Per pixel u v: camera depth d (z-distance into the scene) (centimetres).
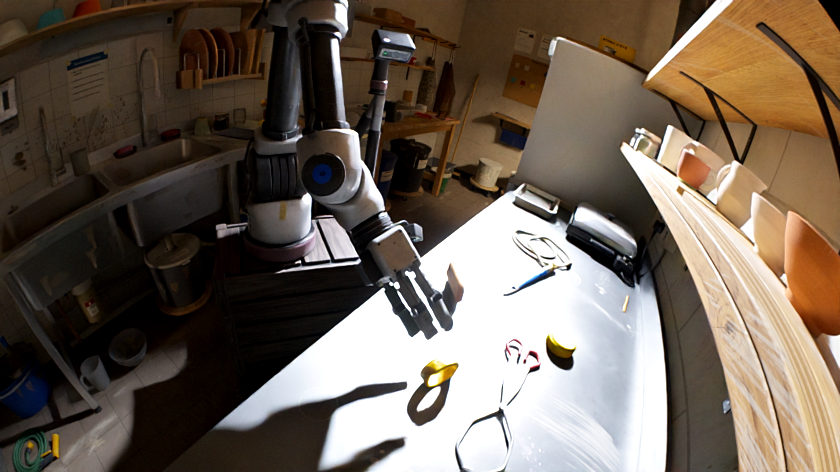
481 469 44.4
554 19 216.0
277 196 66.0
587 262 97.2
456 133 366.3
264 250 71.2
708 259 14.4
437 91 320.8
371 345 58.3
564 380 58.8
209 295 171.9
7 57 35.0
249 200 68.7
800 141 15.7
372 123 86.3
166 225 115.9
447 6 237.9
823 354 6.8
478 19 260.5
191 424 126.8
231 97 152.6
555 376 59.2
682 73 38.5
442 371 55.1
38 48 46.6
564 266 89.5
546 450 47.5
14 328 99.7
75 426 108.7
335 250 81.0
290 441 43.6
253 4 109.1
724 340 10.3
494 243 92.6
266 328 83.0
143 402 128.0
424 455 45.1
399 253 45.3
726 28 11.6
